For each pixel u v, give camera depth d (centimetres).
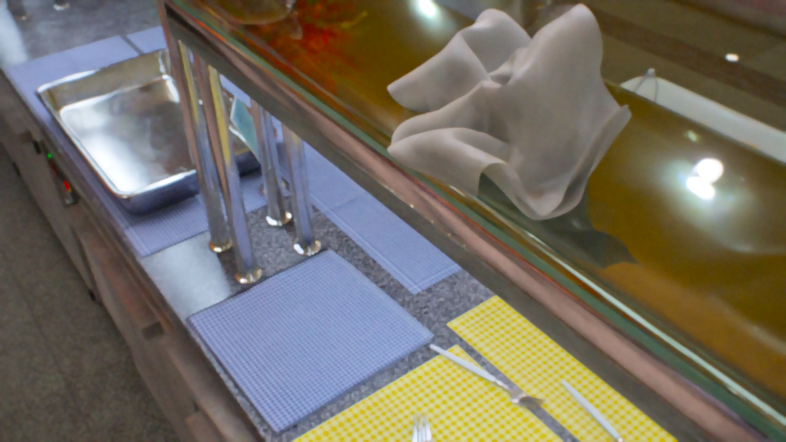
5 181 313.4
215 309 116.7
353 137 63.9
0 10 219.5
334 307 115.6
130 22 208.3
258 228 133.0
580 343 48.5
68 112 168.8
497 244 52.1
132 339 194.6
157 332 146.4
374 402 101.6
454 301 116.4
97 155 153.9
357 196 139.1
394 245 127.5
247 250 118.7
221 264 125.7
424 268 122.5
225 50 80.5
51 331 243.2
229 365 107.0
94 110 169.0
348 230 131.2
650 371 43.9
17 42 201.0
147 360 185.3
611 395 100.9
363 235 129.9
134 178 146.7
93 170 138.1
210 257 127.3
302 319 114.0
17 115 212.4
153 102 170.7
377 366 105.8
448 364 106.3
